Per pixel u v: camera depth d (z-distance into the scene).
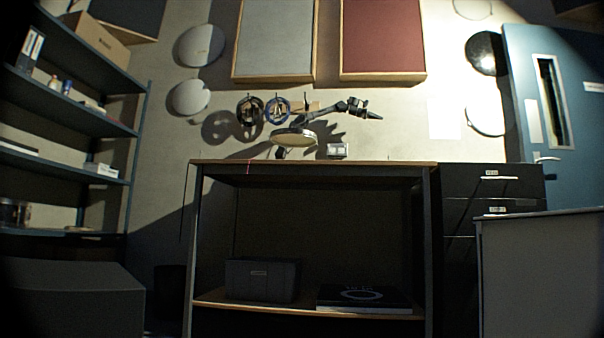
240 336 1.442
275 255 1.900
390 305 1.280
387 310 1.277
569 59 1.813
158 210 2.042
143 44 2.374
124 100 2.271
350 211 1.913
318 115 1.907
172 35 2.360
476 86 2.011
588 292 0.520
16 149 1.207
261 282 1.436
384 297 1.397
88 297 0.605
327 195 1.950
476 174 1.283
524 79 1.813
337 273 1.840
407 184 1.699
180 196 2.048
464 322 1.158
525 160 1.710
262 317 1.796
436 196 1.349
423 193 1.321
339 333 1.555
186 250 1.962
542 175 1.251
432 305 1.214
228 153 2.081
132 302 0.669
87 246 1.756
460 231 1.239
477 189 1.269
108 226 2.055
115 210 2.076
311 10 2.164
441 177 1.295
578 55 1.812
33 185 1.672
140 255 1.986
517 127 1.799
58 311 0.556
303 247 1.894
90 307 0.604
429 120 1.990
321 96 2.106
